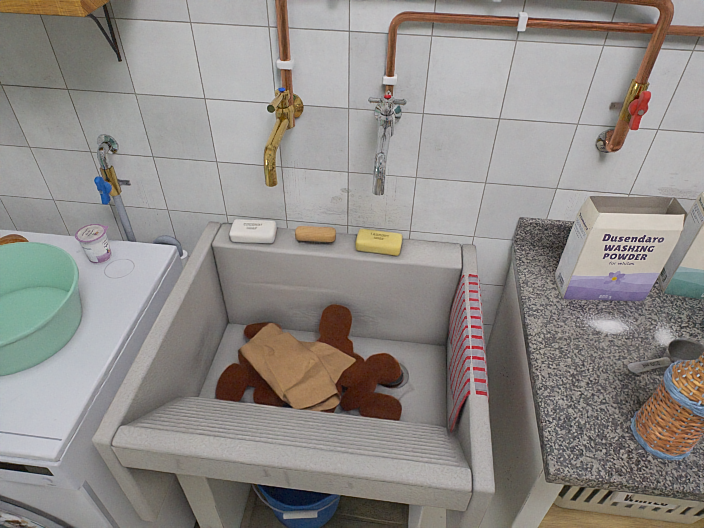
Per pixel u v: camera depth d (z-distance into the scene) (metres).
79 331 1.066
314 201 1.219
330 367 1.203
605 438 0.849
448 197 1.166
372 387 1.193
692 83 0.938
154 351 0.996
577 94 0.977
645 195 1.101
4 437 0.892
